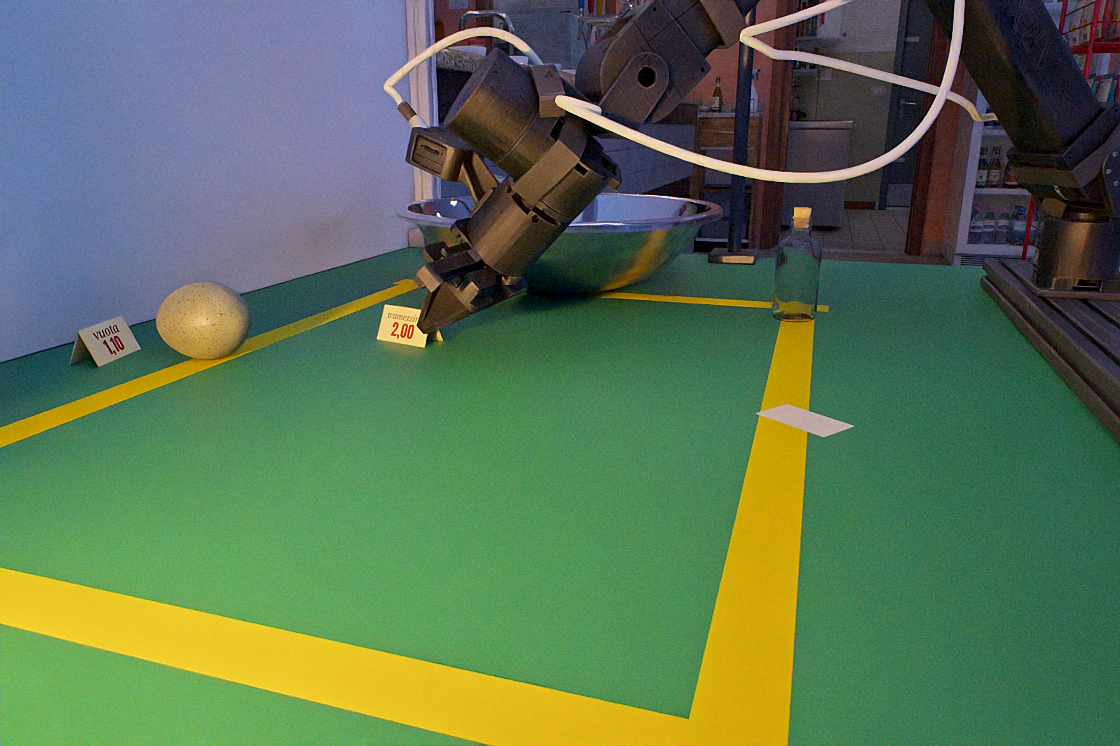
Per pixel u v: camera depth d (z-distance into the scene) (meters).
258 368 0.608
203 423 0.496
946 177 5.223
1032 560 0.338
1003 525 0.367
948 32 0.641
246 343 0.677
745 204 5.624
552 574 0.328
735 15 0.545
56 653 0.280
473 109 0.525
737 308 0.803
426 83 1.165
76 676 0.268
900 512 0.380
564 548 0.348
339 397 0.543
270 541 0.355
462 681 0.265
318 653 0.279
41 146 0.640
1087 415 0.506
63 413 0.513
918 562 0.337
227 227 0.845
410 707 0.253
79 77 0.666
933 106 0.500
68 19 0.652
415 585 0.321
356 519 0.374
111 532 0.363
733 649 0.281
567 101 0.524
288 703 0.255
